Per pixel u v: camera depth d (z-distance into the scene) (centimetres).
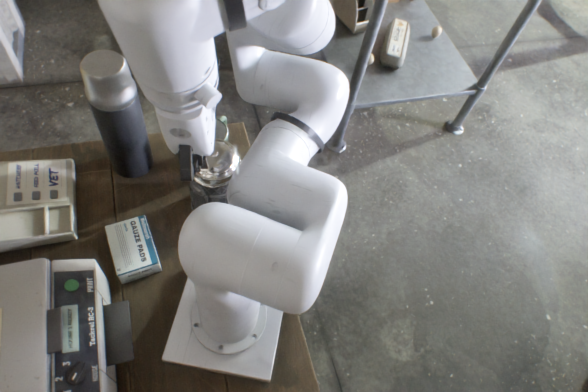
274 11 46.7
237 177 56.6
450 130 214.6
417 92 187.5
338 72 66.4
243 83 66.6
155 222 84.4
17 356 56.3
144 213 85.1
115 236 77.5
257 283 47.9
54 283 63.2
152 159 89.9
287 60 65.9
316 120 65.3
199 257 48.3
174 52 32.5
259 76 65.9
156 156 92.5
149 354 71.8
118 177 88.6
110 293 75.2
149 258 76.2
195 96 39.9
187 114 42.5
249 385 71.4
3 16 193.3
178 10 29.3
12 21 199.5
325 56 191.8
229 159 74.3
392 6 218.4
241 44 61.1
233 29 34.4
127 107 73.8
